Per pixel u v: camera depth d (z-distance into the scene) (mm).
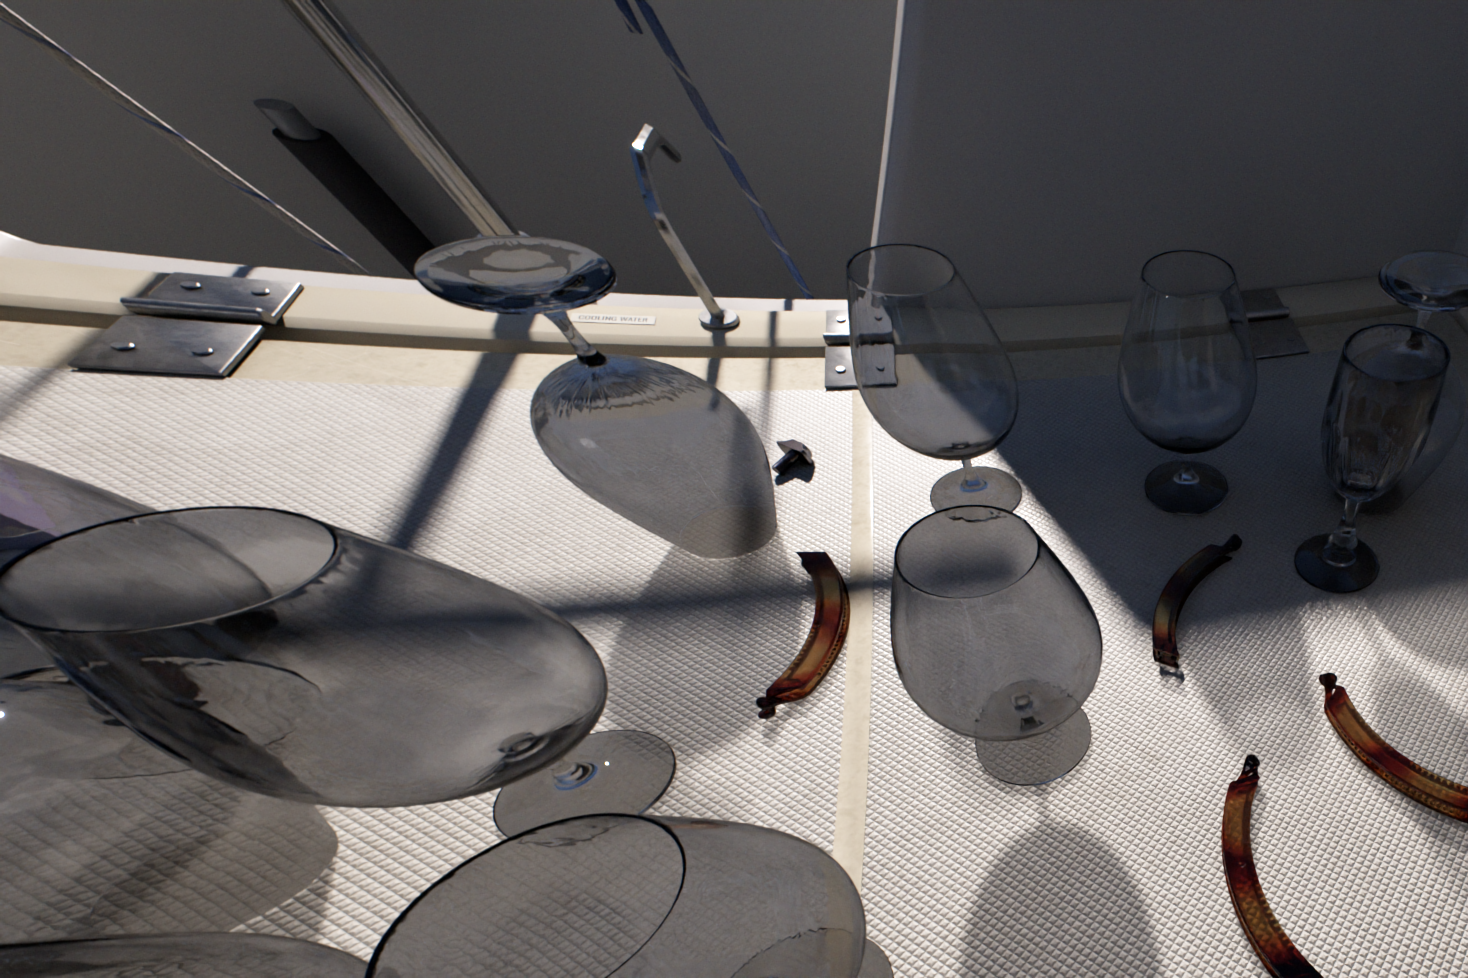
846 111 966
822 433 601
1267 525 560
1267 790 416
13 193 967
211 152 945
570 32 896
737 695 444
